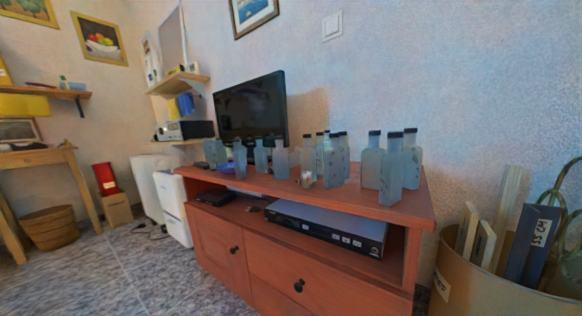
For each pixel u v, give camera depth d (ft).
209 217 2.325
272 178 1.713
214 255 2.549
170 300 2.615
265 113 2.333
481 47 1.525
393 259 1.293
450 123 1.756
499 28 1.445
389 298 1.066
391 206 0.970
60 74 4.575
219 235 2.273
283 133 2.222
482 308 1.291
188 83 3.788
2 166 3.475
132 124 5.839
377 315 1.144
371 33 1.967
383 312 1.113
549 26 1.310
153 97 6.059
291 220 1.700
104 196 4.856
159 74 4.244
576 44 1.263
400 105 1.964
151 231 4.611
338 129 2.450
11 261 3.840
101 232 4.693
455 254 1.422
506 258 1.685
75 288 2.976
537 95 1.413
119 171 5.670
